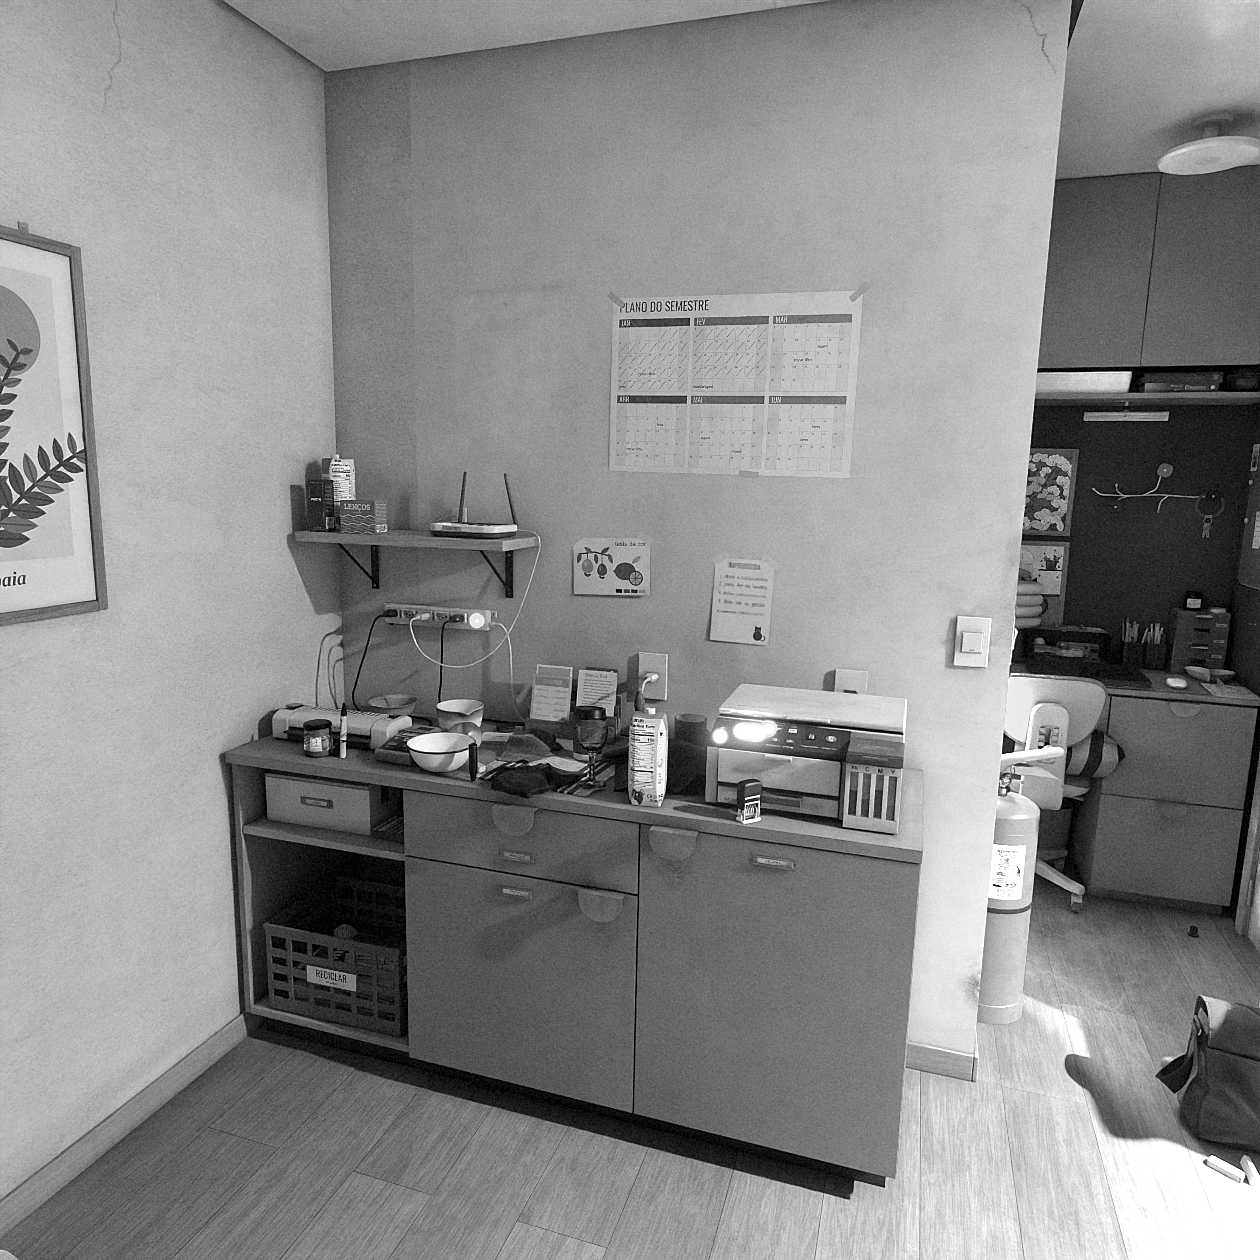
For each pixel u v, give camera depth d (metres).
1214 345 2.908
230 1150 1.915
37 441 1.641
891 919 1.691
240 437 2.143
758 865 1.758
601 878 1.873
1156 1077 2.115
